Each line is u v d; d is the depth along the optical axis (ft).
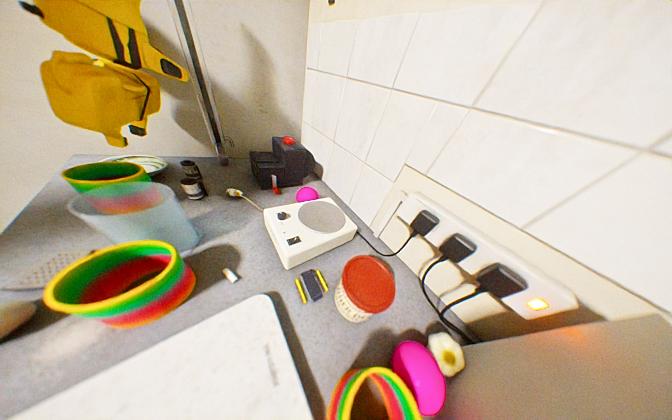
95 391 0.391
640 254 0.448
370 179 1.204
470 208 0.756
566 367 0.407
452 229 0.742
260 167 1.194
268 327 0.587
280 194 1.356
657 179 0.407
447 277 0.930
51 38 0.808
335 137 1.418
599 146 0.457
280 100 1.599
